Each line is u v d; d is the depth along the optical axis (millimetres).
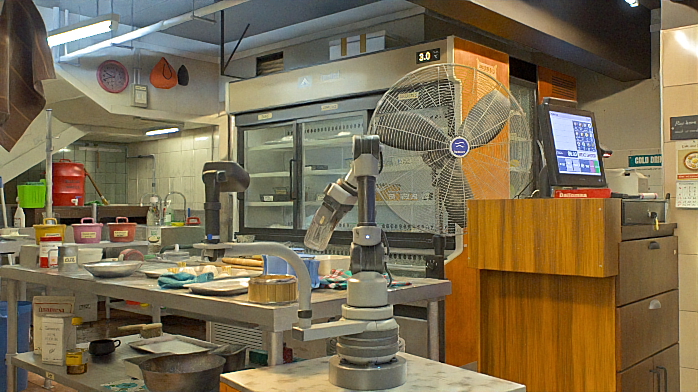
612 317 2416
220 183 1321
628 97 5059
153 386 2073
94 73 5115
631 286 2491
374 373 1412
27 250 2798
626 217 2473
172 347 2932
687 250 2931
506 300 2706
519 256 2527
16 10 2530
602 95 5194
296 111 4438
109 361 2675
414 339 3473
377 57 3897
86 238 2934
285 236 4485
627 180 2942
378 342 1436
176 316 6403
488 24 3450
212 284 1988
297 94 4357
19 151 5505
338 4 4796
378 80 3890
